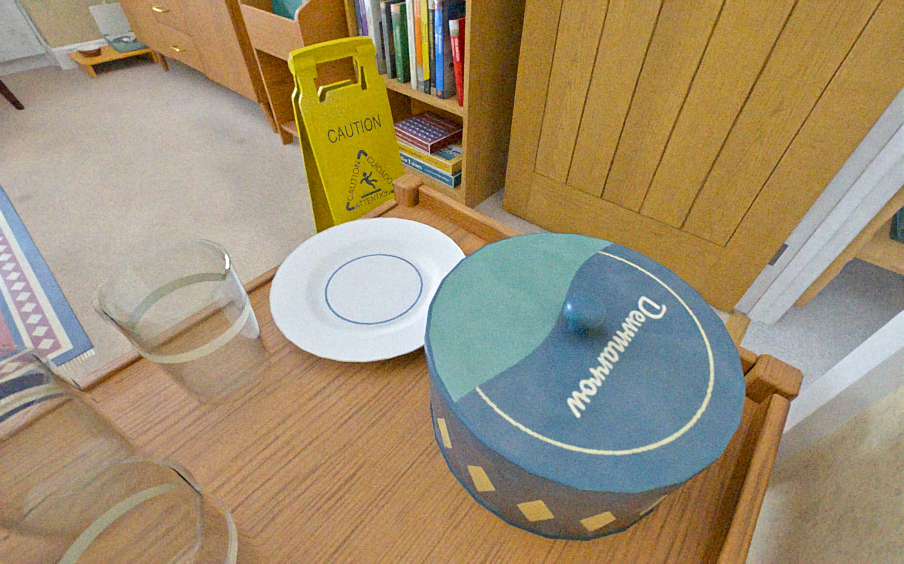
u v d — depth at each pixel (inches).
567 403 7.73
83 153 73.04
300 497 9.59
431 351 8.51
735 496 9.17
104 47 102.79
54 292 49.57
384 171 49.97
